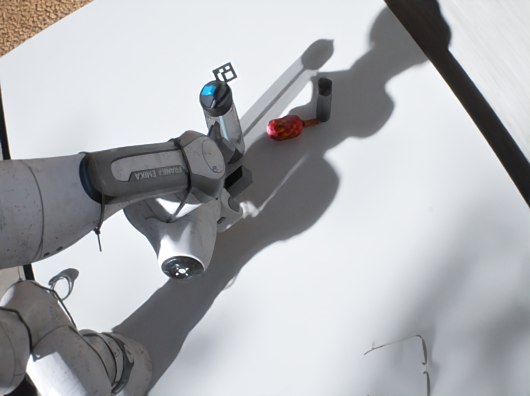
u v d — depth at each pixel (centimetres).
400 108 117.6
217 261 106.9
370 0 132.4
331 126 117.3
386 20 129.0
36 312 64.3
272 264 105.4
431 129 114.6
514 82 111.7
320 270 103.9
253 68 126.3
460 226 104.5
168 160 58.8
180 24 135.2
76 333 68.6
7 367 52.0
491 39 112.2
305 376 95.6
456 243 103.1
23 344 55.8
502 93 118.7
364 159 113.1
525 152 118.9
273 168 114.4
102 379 65.1
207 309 102.9
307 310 100.8
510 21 101.9
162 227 67.8
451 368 92.9
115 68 131.3
